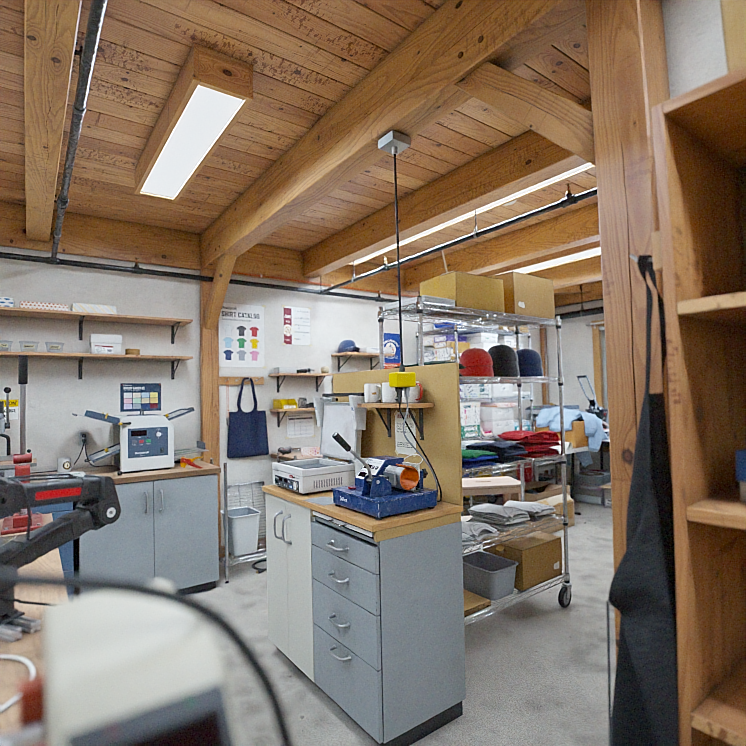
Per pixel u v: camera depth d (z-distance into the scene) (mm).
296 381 4531
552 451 3002
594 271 4875
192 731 259
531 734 1835
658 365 1095
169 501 3169
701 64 1139
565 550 2970
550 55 1950
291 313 4534
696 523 820
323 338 4728
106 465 3528
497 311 2707
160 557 3116
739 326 984
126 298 3703
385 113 1952
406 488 1923
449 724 1910
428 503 1938
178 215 3612
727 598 894
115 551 2963
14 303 3164
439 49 1694
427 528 1888
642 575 831
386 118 1946
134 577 3018
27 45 1484
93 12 1174
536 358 2977
